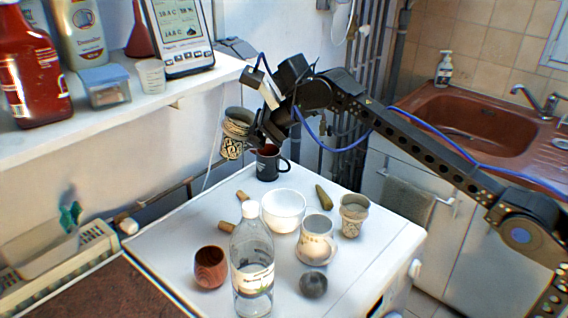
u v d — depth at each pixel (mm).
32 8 697
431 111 1954
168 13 778
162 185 1242
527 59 1761
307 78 789
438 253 1786
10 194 905
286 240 1108
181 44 801
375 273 1022
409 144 699
